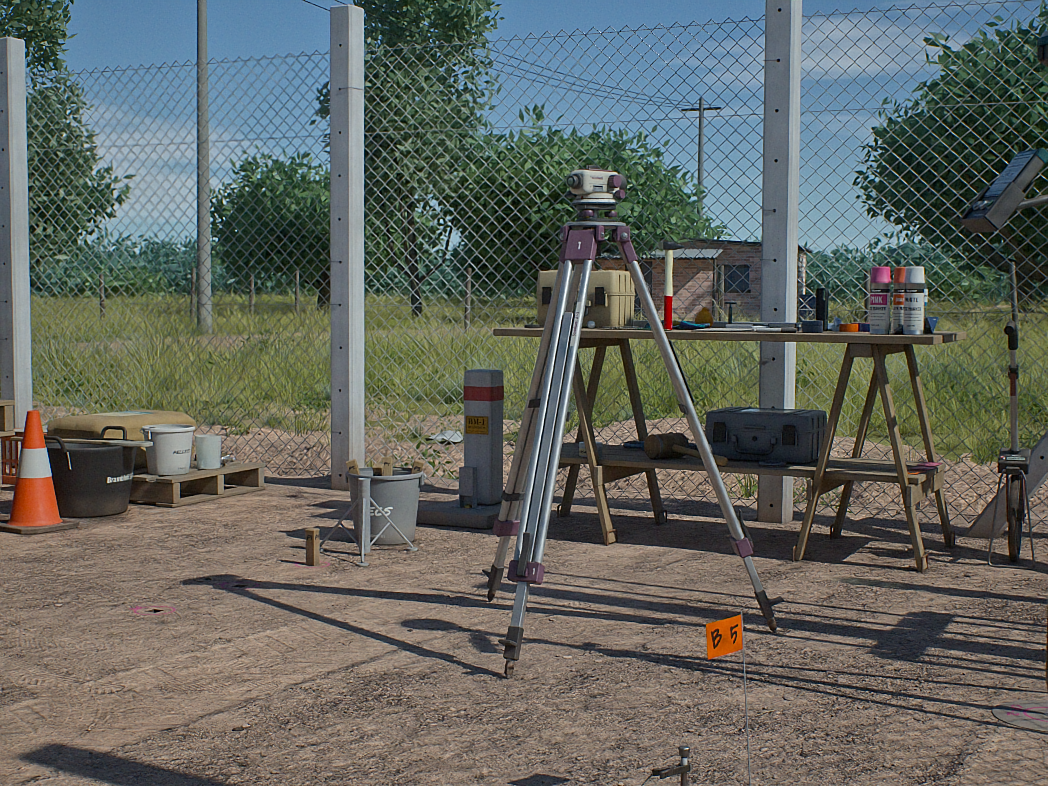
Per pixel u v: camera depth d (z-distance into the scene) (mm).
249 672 3540
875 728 3111
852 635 3955
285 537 5473
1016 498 4930
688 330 5308
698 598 4422
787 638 3917
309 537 4910
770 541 5438
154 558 5032
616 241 3905
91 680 3458
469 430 5917
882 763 2880
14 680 3454
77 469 5853
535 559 3556
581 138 41783
